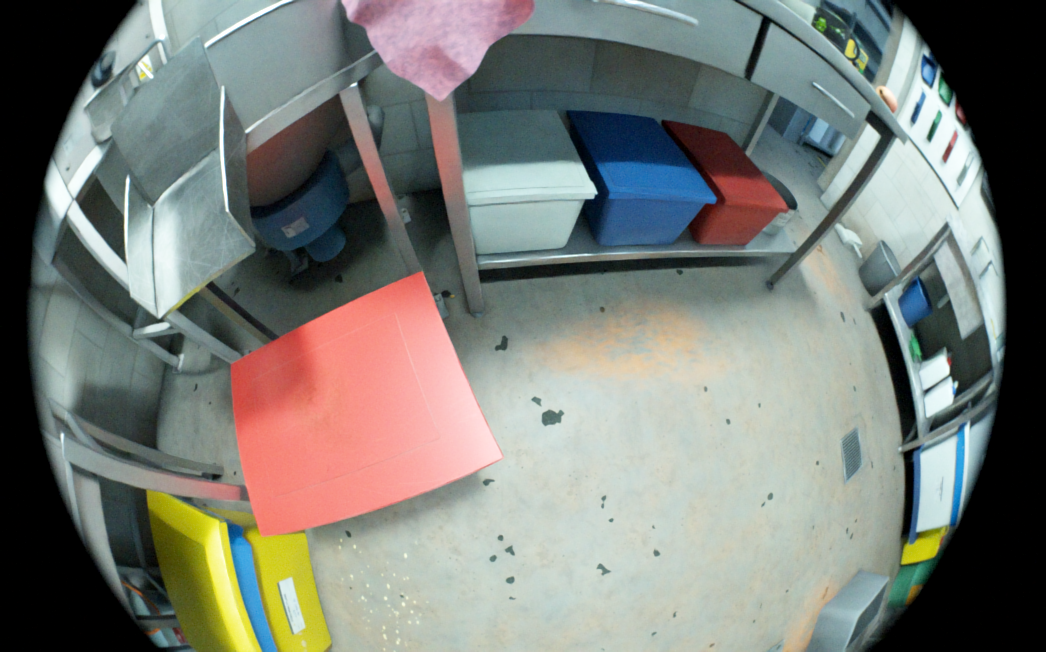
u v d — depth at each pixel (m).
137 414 0.496
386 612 0.481
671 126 0.750
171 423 0.631
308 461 0.374
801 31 0.155
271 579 0.341
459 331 0.868
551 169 0.597
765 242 0.814
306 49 0.209
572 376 0.810
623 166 0.616
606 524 0.623
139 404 0.523
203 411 0.686
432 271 0.965
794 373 0.795
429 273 0.961
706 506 0.623
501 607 0.515
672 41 0.252
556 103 0.878
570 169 0.600
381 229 1.056
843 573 0.341
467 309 0.901
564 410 0.766
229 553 0.257
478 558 0.583
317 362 0.453
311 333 0.481
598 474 0.687
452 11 0.205
